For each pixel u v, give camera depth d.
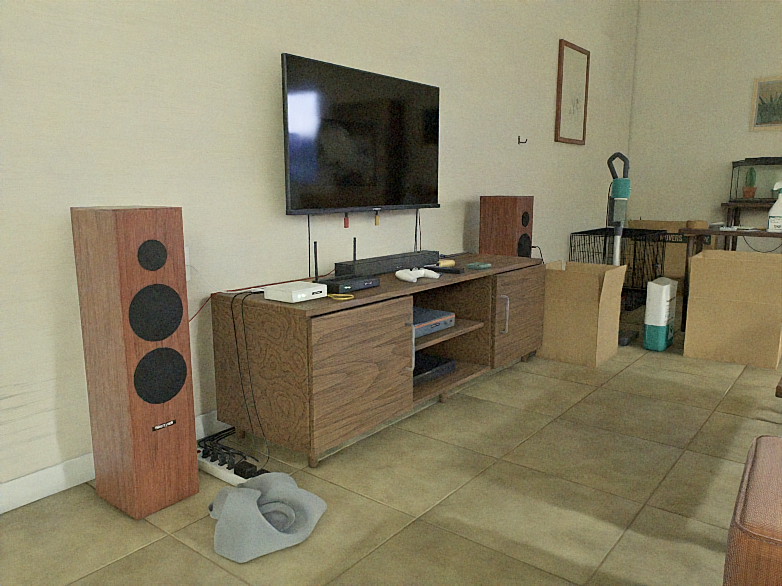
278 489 1.574
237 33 2.076
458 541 1.513
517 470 1.889
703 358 3.095
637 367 2.955
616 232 3.383
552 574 1.389
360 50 2.560
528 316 2.883
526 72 3.735
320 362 1.793
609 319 3.027
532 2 3.697
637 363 3.021
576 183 4.543
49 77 1.630
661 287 3.167
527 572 1.393
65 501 1.710
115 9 1.747
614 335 3.116
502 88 3.527
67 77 1.666
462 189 3.307
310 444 1.830
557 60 4.058
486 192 3.513
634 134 5.336
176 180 1.956
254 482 1.650
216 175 2.071
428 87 2.774
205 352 2.114
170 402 1.640
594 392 2.599
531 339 2.937
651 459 1.965
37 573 1.394
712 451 2.024
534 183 3.990
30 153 1.614
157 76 1.868
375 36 2.624
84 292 1.607
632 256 5.010
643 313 4.198
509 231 3.148
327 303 1.853
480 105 3.358
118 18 1.756
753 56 4.717
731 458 1.973
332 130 2.324
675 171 5.172
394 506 1.678
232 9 2.051
